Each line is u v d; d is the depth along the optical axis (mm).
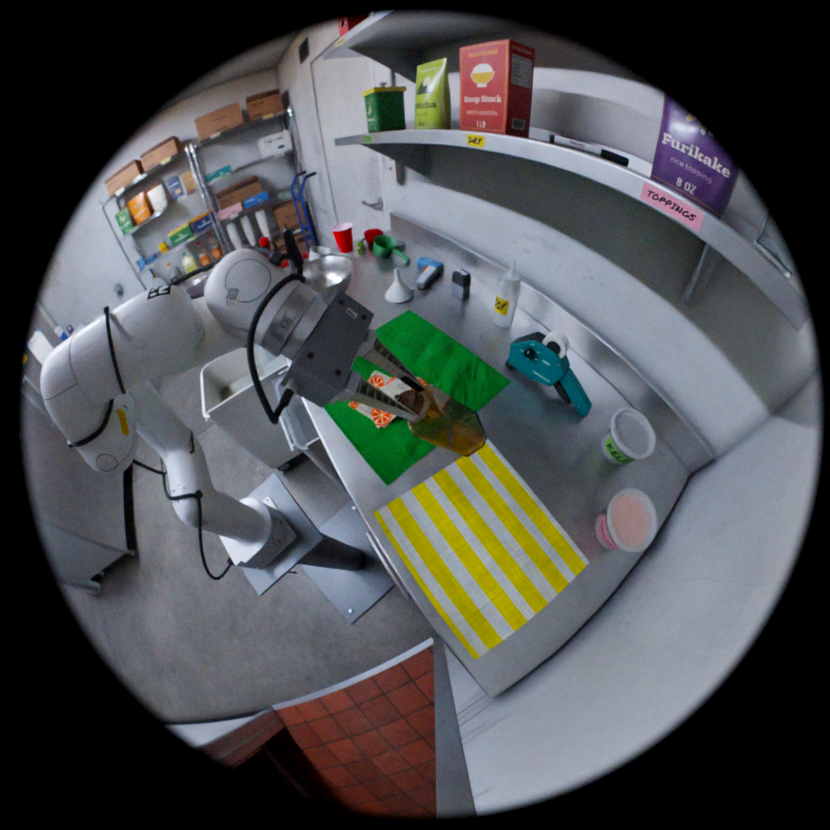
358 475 530
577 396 555
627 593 353
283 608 1078
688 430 456
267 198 1788
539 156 248
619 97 190
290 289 221
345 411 609
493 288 852
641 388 546
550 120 347
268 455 1259
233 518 399
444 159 680
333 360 251
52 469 569
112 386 144
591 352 643
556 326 709
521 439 560
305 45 534
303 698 810
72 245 786
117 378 141
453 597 403
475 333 733
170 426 332
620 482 492
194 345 206
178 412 1754
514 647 348
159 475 1453
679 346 425
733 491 269
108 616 772
